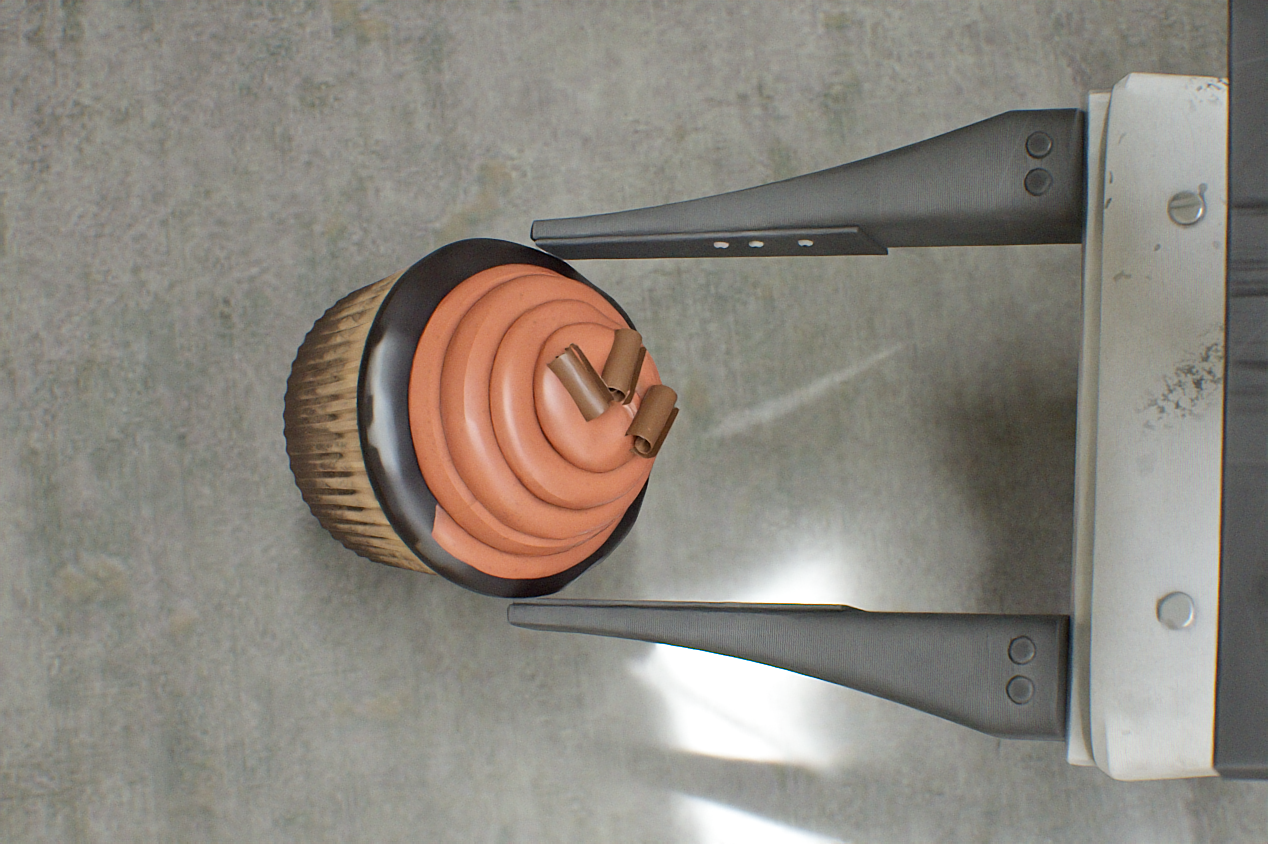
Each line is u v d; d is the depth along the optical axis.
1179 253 0.438
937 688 0.447
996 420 0.584
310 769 0.565
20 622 0.573
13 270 0.592
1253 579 0.322
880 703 0.569
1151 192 0.442
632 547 0.577
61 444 0.582
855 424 0.584
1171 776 0.440
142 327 0.589
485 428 0.461
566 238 0.489
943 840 0.562
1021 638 0.442
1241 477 0.326
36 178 0.598
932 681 0.447
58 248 0.594
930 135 0.601
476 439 0.460
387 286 0.484
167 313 0.590
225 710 0.568
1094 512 0.448
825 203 0.469
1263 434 0.324
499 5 0.608
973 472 0.581
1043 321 0.590
